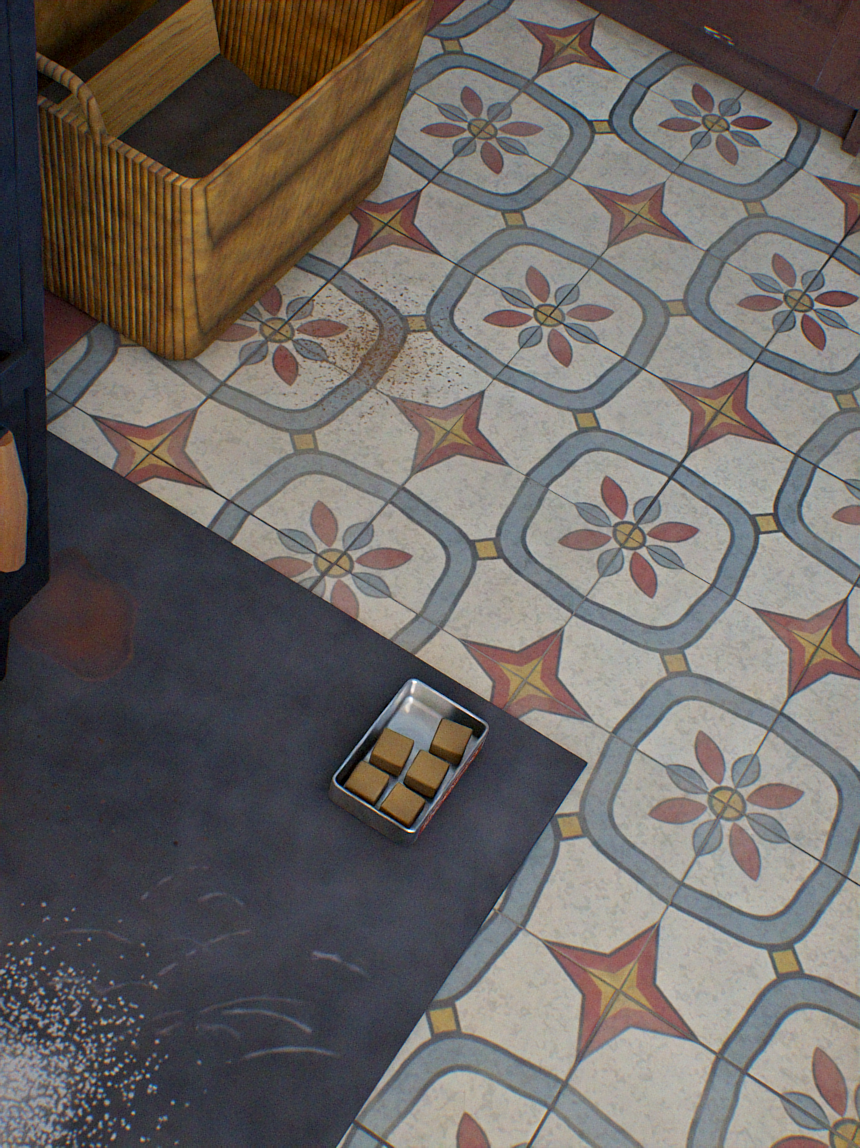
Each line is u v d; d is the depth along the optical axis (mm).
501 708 1459
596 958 1338
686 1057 1304
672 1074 1294
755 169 1947
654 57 2036
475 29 2008
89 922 1279
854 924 1396
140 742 1375
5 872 1291
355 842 1356
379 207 1801
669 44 2045
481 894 1348
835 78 1911
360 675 1448
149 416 1580
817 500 1664
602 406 1688
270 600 1477
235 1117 1214
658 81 2011
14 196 957
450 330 1713
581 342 1736
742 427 1704
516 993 1309
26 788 1334
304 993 1276
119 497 1514
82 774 1349
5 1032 1221
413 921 1325
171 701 1402
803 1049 1324
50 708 1379
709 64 2034
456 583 1529
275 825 1352
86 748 1363
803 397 1744
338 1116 1227
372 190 1803
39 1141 1182
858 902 1409
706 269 1833
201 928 1292
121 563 1473
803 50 1910
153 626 1441
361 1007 1277
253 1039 1249
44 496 1198
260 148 1467
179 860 1321
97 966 1261
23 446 1128
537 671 1488
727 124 1986
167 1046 1235
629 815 1419
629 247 1833
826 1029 1338
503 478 1611
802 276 1853
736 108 2006
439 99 1922
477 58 1977
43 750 1356
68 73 1393
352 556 1526
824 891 1409
